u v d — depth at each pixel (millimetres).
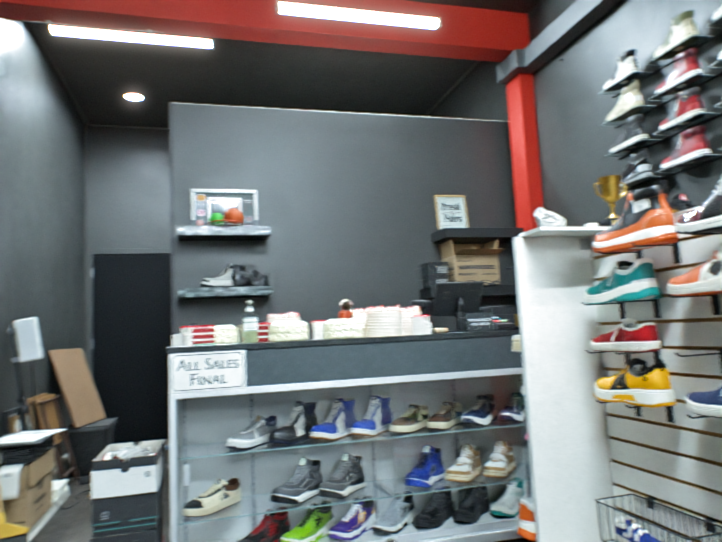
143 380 6272
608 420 1945
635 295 1666
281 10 3988
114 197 6416
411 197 4500
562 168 4153
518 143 4499
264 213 4185
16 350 3790
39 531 3382
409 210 4482
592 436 1935
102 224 6351
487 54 4529
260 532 2464
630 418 1861
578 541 1877
